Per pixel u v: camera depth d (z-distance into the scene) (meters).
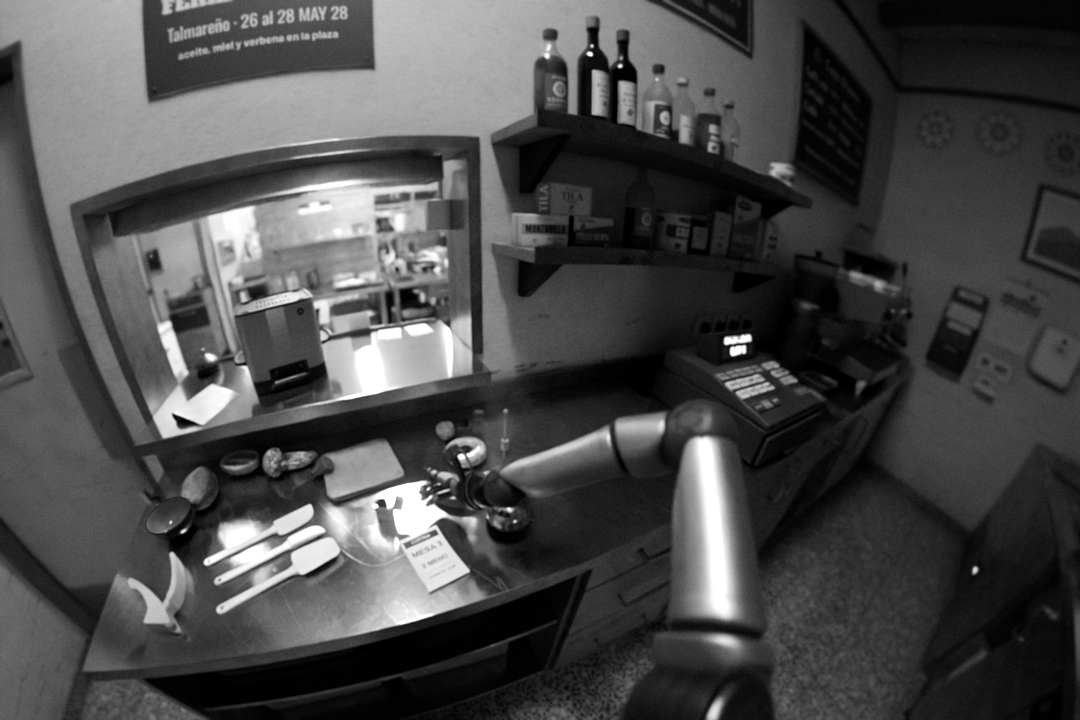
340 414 0.935
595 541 0.636
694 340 1.320
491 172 0.764
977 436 1.131
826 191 1.176
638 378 1.214
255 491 0.752
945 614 0.877
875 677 0.831
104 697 0.837
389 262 3.386
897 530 1.439
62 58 0.258
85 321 0.560
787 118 0.899
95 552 0.902
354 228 2.897
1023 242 0.629
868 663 0.892
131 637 0.410
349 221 2.999
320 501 0.733
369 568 0.593
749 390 0.821
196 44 0.382
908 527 1.434
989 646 0.490
